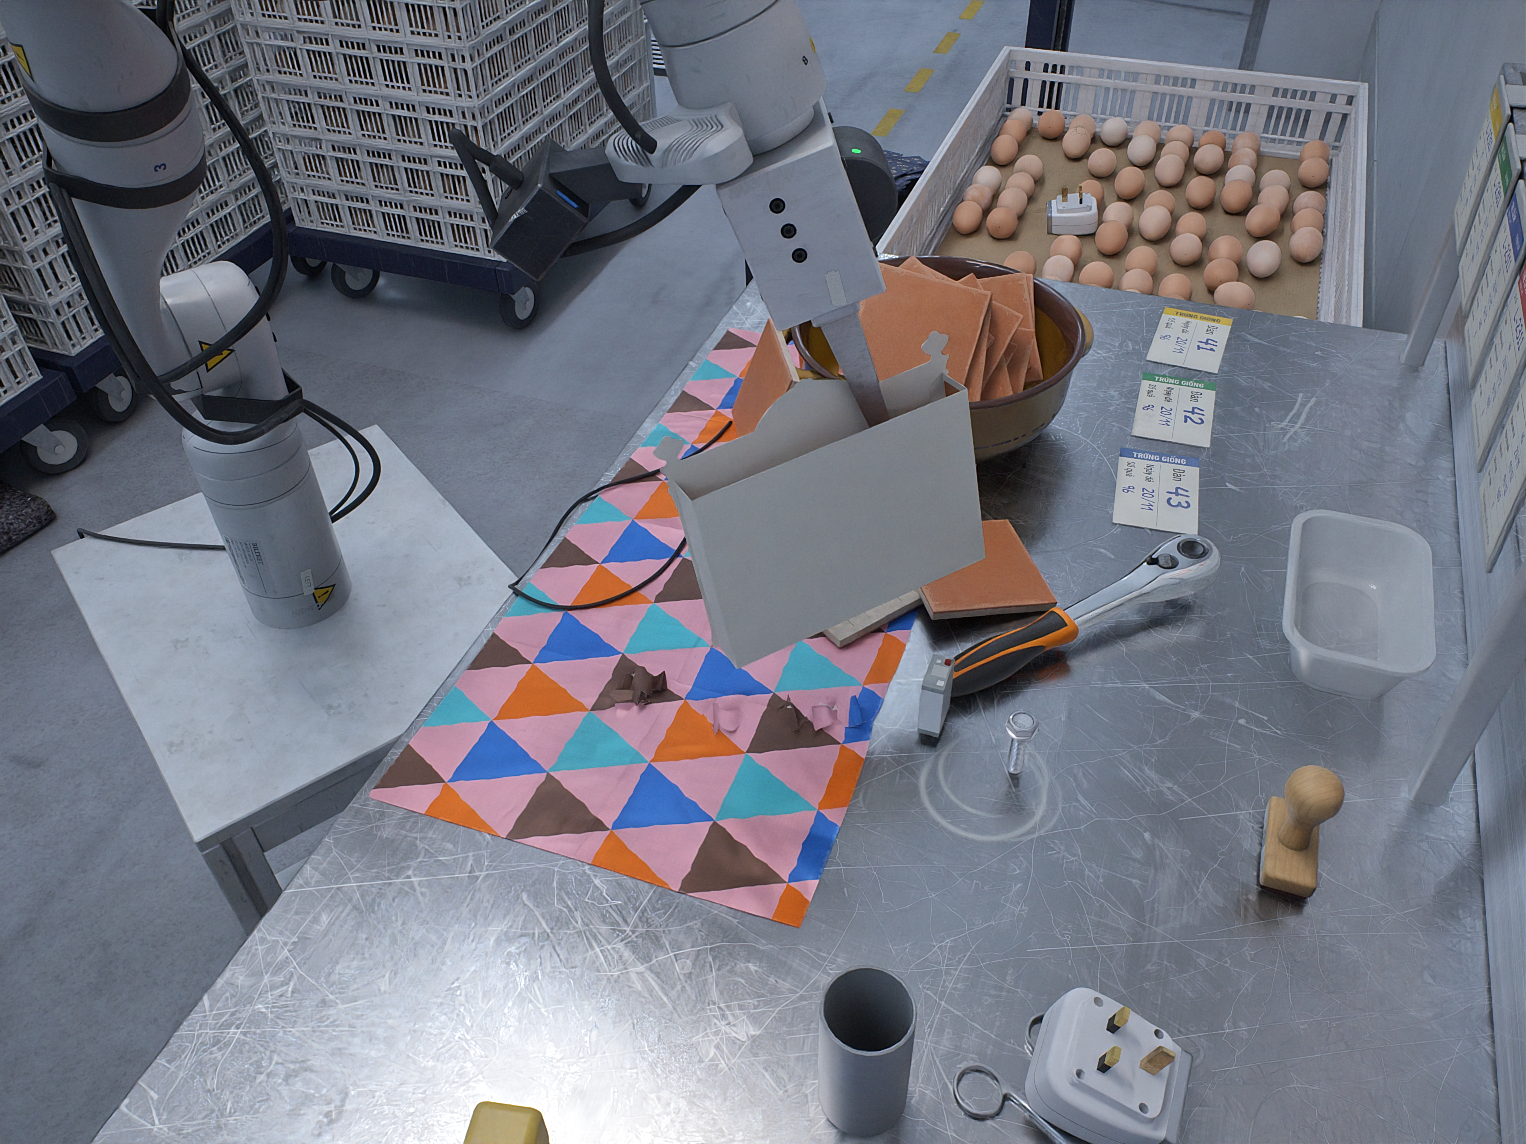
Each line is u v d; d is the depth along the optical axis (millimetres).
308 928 723
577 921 722
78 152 745
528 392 2726
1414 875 733
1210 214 1819
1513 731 735
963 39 4347
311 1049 667
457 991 690
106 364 2512
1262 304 1623
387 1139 629
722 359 1175
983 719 832
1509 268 789
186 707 1046
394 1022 677
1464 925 708
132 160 754
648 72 3176
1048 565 947
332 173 2738
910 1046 583
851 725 824
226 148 2731
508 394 2722
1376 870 736
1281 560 945
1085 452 1054
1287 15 3593
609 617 913
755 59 584
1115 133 1977
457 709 848
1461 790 779
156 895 1771
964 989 685
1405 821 762
